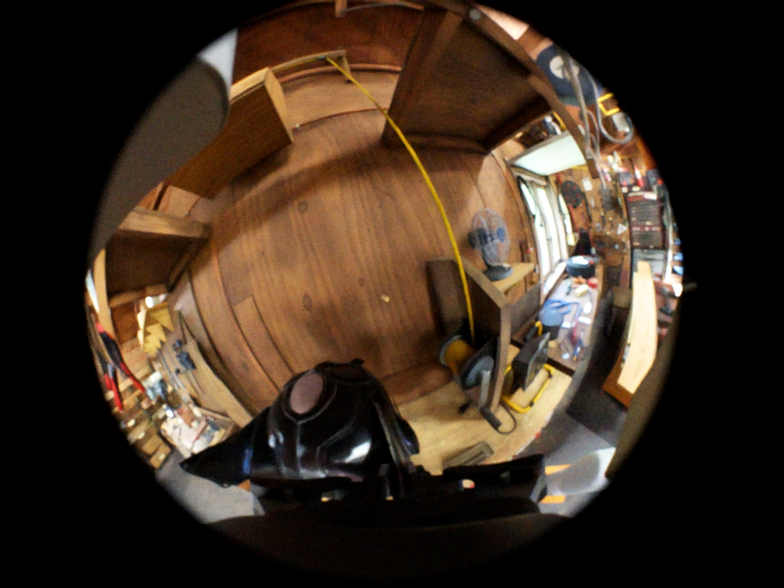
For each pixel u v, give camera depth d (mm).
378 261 488
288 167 380
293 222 424
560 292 644
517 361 348
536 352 293
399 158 445
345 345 507
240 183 338
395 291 510
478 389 383
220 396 338
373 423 132
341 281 478
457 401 486
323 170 410
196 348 308
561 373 240
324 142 385
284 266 439
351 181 435
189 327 321
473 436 286
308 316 474
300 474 50
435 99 194
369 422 132
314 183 414
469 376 251
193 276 330
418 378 580
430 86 135
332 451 85
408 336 541
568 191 546
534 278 657
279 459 58
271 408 135
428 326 549
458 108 223
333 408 141
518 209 536
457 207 508
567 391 356
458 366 294
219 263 373
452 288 408
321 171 410
